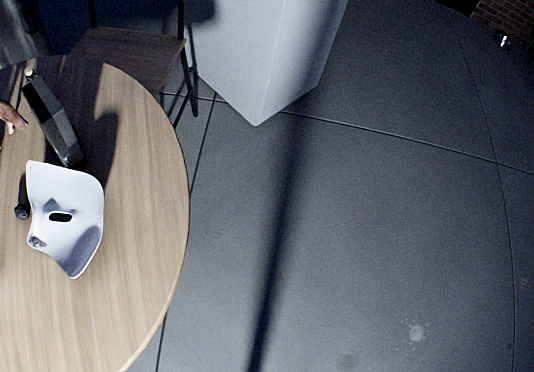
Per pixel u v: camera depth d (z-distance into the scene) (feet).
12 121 1.592
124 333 1.396
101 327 1.389
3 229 1.501
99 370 1.295
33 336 1.297
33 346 1.274
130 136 1.850
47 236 1.502
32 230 1.478
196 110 4.793
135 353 1.365
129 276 1.519
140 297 1.484
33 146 1.743
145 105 1.955
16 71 1.980
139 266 1.548
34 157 1.714
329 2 3.541
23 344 1.266
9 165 1.667
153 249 1.595
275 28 3.340
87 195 1.570
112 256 1.549
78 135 1.813
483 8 7.288
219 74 4.730
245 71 4.221
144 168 1.775
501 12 7.175
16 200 1.586
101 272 1.505
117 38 3.444
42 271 1.451
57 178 1.593
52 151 1.746
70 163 1.608
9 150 1.708
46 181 1.562
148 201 1.698
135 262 1.554
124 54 3.339
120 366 1.323
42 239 1.506
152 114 1.932
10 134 1.756
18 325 1.302
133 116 1.911
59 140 1.437
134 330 1.411
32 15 3.008
